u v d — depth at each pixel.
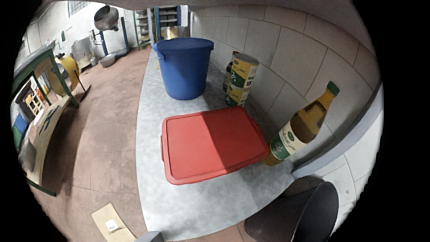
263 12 0.290
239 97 0.426
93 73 1.329
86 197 0.213
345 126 0.087
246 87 0.390
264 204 0.190
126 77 1.097
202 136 0.262
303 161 0.244
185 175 0.192
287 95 0.324
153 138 0.366
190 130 0.274
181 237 0.131
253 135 0.262
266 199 0.201
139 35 2.179
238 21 0.462
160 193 0.231
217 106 0.494
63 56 0.469
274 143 0.251
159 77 0.678
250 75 0.352
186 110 0.472
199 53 0.362
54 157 0.249
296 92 0.280
